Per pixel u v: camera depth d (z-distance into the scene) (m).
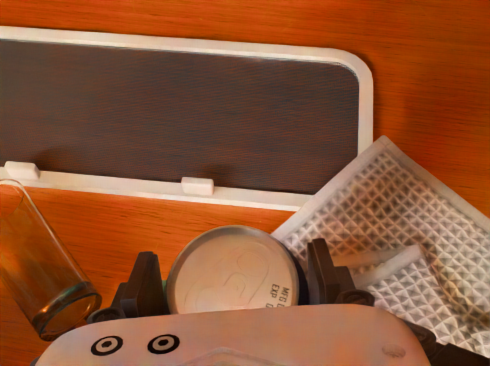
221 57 0.509
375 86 0.487
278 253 0.220
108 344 0.142
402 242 0.412
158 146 0.464
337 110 0.471
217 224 0.427
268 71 0.494
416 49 0.506
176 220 0.430
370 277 0.393
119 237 0.425
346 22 0.525
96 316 0.186
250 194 0.430
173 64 0.501
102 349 0.140
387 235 0.416
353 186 0.425
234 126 0.471
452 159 0.449
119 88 0.495
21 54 0.518
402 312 0.373
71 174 0.444
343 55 0.495
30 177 0.439
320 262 0.201
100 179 0.441
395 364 0.128
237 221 0.428
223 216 0.430
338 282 0.186
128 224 0.430
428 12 0.528
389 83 0.488
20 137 0.467
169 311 0.217
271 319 0.147
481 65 0.495
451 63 0.497
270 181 0.444
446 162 0.448
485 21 0.520
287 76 0.495
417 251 0.395
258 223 0.427
